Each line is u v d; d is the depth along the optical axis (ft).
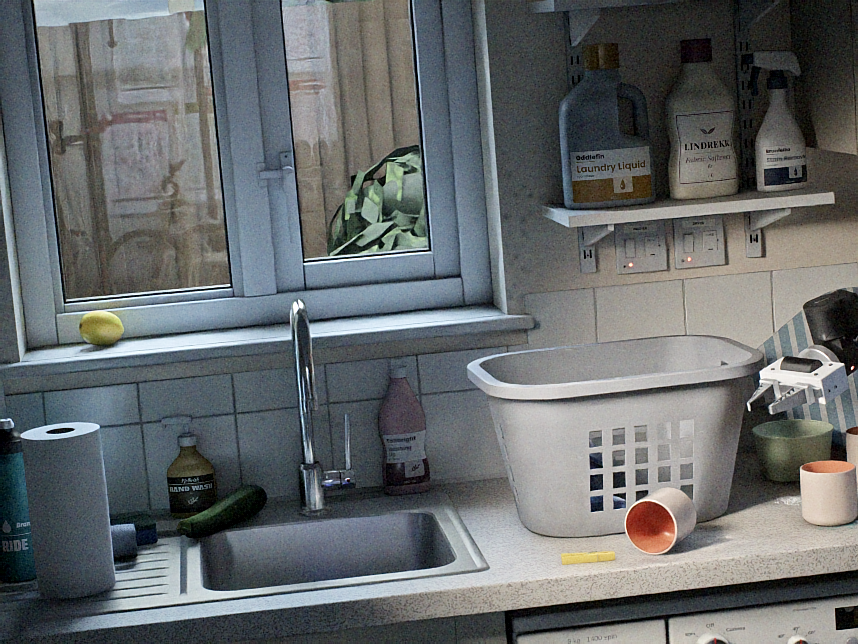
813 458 9.771
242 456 10.228
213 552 9.667
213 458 10.209
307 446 9.834
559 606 8.725
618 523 9.056
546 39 10.154
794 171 9.930
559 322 10.352
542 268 10.327
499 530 9.313
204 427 10.178
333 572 9.797
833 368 8.651
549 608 8.707
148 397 10.116
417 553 9.819
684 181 9.851
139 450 10.150
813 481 8.884
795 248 10.498
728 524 9.095
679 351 9.807
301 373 9.161
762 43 10.311
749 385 10.261
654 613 8.681
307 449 9.837
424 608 8.395
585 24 9.707
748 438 10.587
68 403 10.065
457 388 10.330
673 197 9.920
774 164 9.897
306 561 9.775
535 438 8.918
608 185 9.759
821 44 9.836
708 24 10.257
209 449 10.199
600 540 8.991
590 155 9.735
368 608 8.362
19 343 10.086
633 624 8.671
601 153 9.733
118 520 9.684
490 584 8.424
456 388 10.329
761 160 9.922
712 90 9.816
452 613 8.415
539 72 10.174
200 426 10.175
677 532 8.602
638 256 10.349
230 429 10.198
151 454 10.162
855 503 8.921
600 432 9.757
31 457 8.682
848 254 10.543
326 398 10.246
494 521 9.491
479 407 10.361
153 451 10.161
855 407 10.252
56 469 8.649
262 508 9.920
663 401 8.911
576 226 9.559
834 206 10.493
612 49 9.722
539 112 10.205
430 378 10.302
